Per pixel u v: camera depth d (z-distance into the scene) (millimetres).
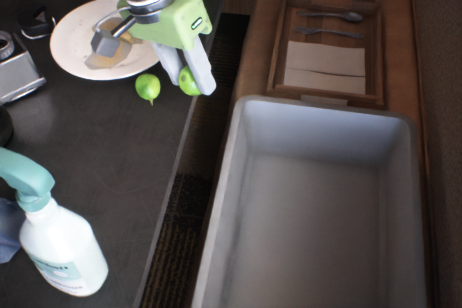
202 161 1724
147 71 928
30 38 987
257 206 1104
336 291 988
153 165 804
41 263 610
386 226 1058
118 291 682
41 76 898
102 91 900
